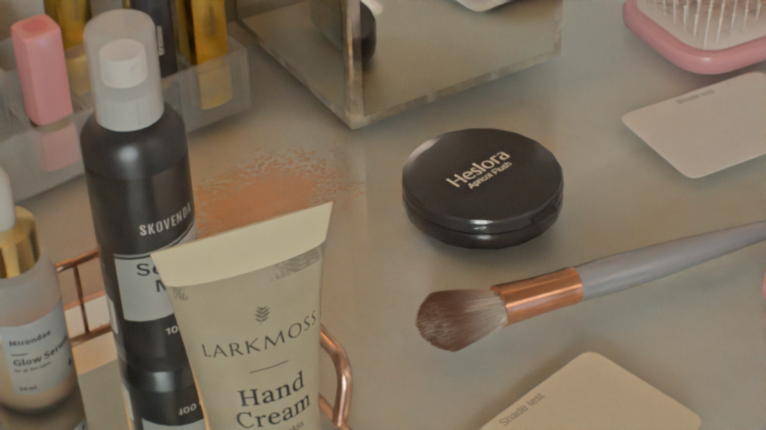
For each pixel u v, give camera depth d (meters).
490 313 0.613
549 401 0.592
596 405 0.590
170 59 0.721
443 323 0.607
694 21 0.789
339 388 0.537
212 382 0.481
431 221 0.670
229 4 0.844
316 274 0.480
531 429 0.580
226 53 0.741
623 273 0.635
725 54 0.773
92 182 0.545
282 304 0.475
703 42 0.778
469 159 0.693
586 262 0.638
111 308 0.583
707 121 0.744
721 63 0.773
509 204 0.666
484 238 0.663
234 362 0.476
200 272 0.461
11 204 0.531
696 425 0.580
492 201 0.668
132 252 0.557
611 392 0.595
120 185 0.539
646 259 0.639
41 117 0.693
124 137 0.533
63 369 0.570
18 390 0.564
